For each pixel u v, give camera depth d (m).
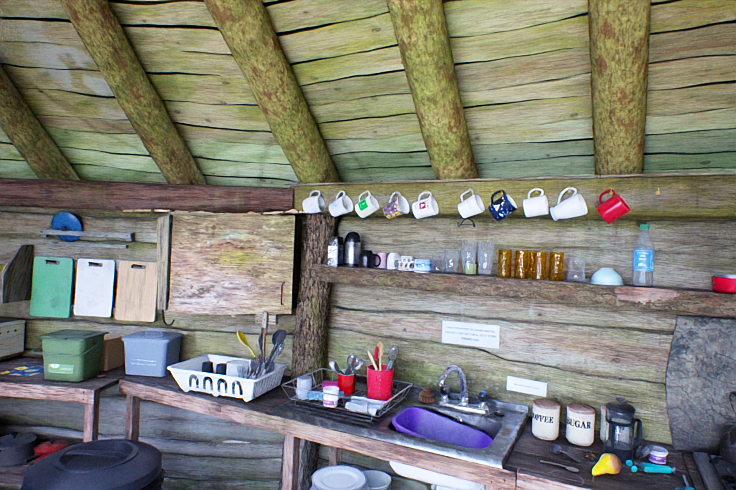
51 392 2.433
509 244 2.351
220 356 2.726
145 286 2.858
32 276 2.986
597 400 2.171
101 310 2.890
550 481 1.667
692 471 1.791
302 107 2.263
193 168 2.770
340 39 2.016
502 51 1.878
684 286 2.037
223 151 2.788
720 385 1.932
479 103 2.132
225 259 2.592
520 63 1.906
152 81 2.377
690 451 1.942
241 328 2.854
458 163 2.210
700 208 1.849
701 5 1.559
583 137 2.156
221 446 2.867
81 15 1.895
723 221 2.006
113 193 2.705
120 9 2.048
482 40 1.859
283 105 2.173
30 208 2.991
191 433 2.883
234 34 1.873
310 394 2.254
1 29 2.143
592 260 2.191
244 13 1.812
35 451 2.741
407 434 1.955
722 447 1.756
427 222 2.530
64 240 2.955
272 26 2.044
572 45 1.783
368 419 2.131
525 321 2.320
